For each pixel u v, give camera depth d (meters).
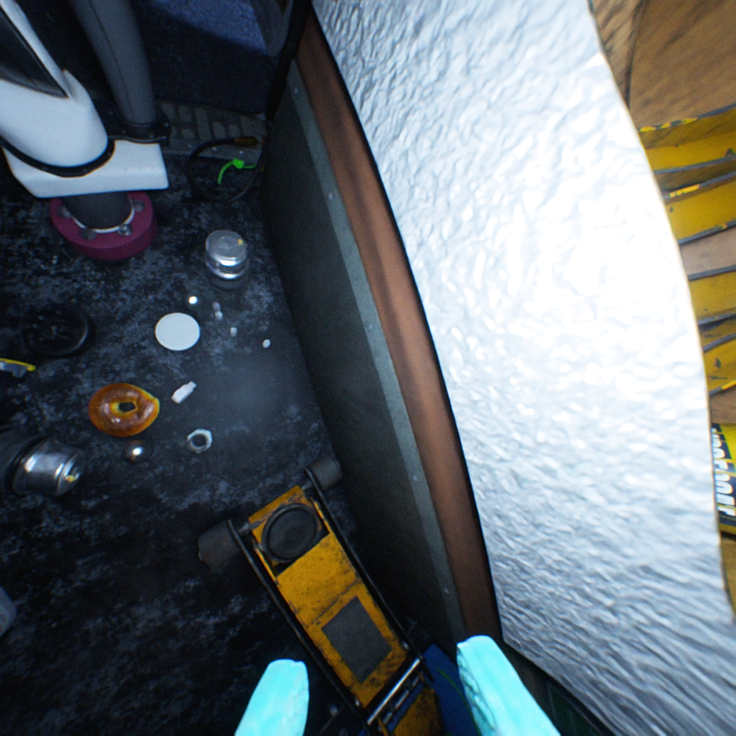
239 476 0.445
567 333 0.096
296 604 0.367
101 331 0.353
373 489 0.427
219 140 0.485
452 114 0.104
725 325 0.135
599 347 0.087
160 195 0.421
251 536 0.439
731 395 0.169
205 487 0.411
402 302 0.247
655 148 0.135
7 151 0.188
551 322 0.100
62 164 0.206
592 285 0.083
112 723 0.271
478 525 0.237
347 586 0.411
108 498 0.328
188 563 0.373
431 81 0.105
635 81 0.162
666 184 0.134
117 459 0.344
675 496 0.072
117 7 0.158
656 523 0.078
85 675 0.264
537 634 0.140
